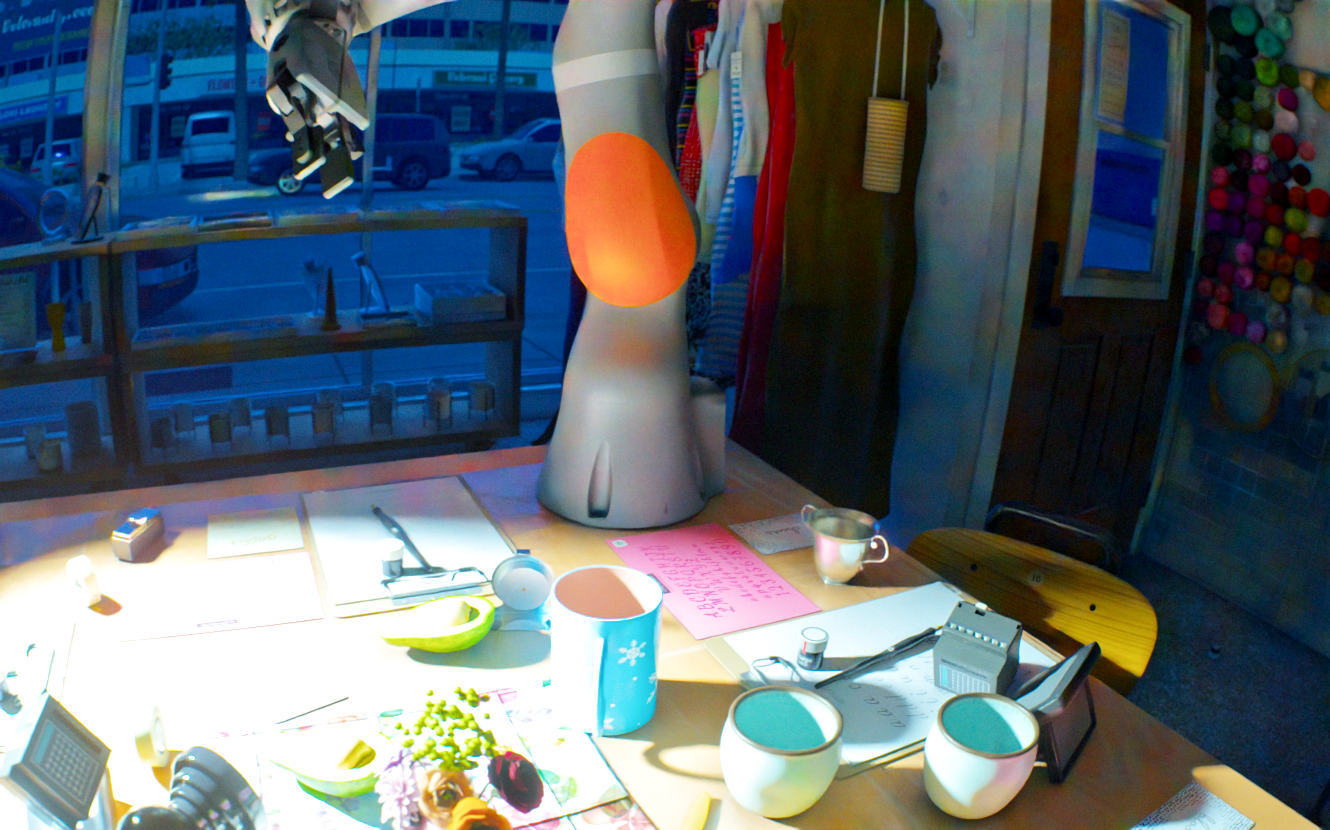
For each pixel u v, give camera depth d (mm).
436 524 1099
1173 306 2549
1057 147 2055
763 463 1403
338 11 709
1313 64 1975
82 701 656
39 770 438
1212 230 2442
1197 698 2014
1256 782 1640
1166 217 2398
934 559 1180
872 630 930
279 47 673
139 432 2667
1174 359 2647
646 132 1022
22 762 426
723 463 1266
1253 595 2461
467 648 854
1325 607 2183
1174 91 2256
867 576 1061
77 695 662
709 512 1213
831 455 2240
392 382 3599
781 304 1999
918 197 2222
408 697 765
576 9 985
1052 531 2563
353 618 880
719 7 2011
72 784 461
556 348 5264
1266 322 2359
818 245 2005
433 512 1131
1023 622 1117
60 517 990
